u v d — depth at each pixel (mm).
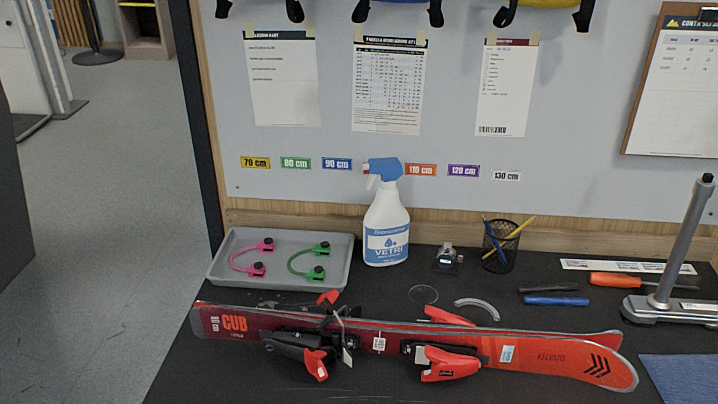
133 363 2211
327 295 1105
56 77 4004
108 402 2058
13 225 2536
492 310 1173
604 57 1102
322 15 1110
